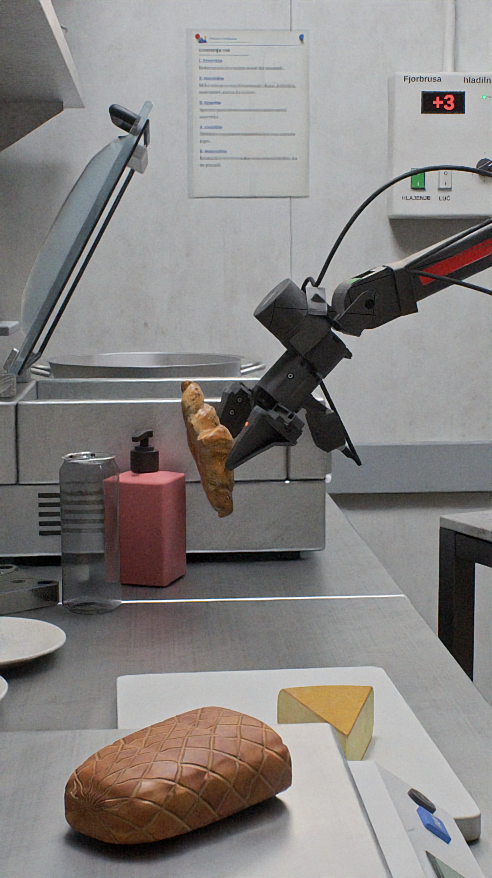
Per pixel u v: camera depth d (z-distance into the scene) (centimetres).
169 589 159.6
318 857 65.1
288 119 250.3
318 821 69.3
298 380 160.1
